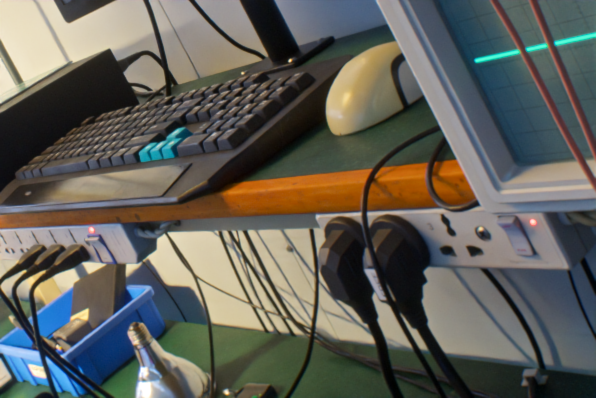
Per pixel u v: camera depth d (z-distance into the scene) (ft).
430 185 1.530
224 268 4.779
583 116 1.064
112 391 4.680
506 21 1.091
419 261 1.667
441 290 3.564
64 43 4.996
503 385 3.121
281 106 2.269
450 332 3.636
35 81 4.123
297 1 3.442
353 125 2.010
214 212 2.178
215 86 2.780
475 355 3.585
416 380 3.409
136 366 4.818
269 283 4.128
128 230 2.612
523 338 3.341
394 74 2.002
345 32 3.324
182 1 3.996
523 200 1.222
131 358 4.949
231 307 4.913
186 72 4.223
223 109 2.517
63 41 4.995
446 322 3.627
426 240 1.660
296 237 4.151
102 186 2.619
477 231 1.558
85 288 5.498
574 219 1.418
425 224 1.642
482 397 3.100
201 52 4.061
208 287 5.009
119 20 4.460
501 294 3.254
